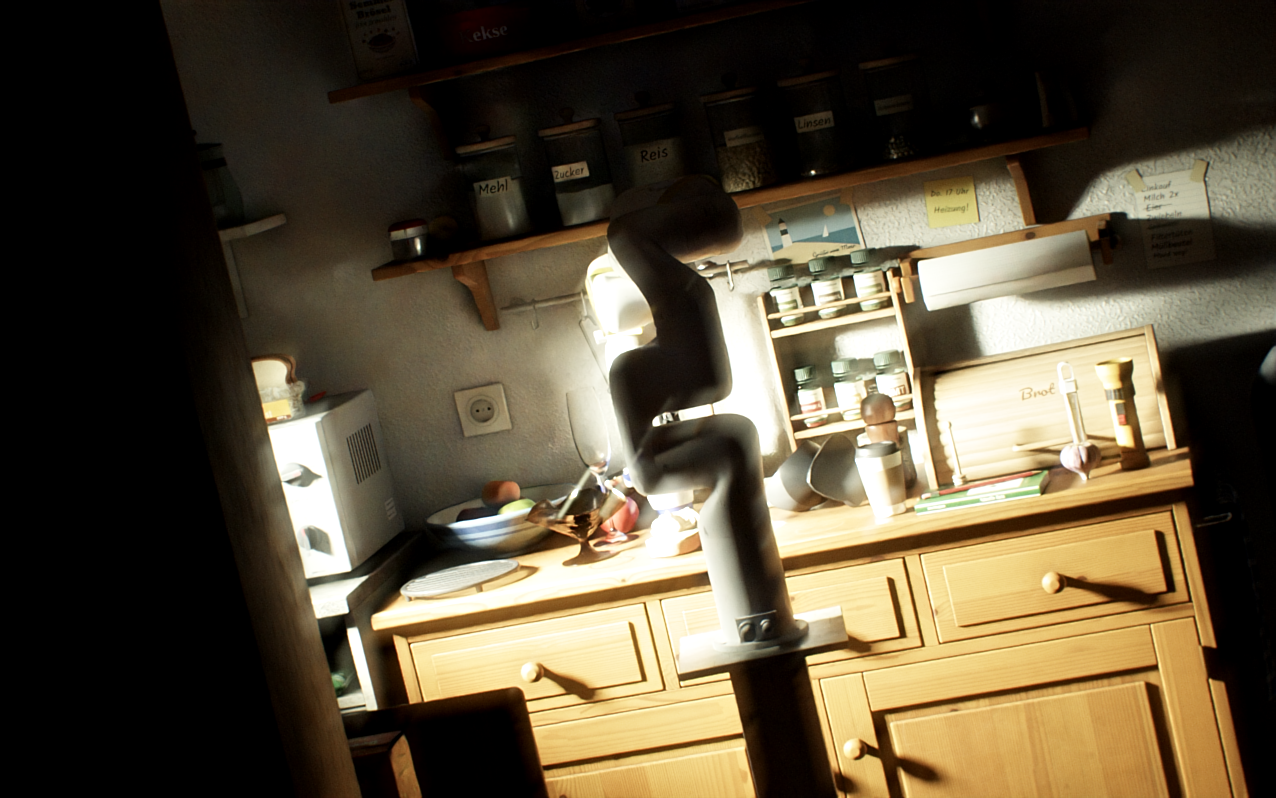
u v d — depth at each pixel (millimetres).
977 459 4289
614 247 3744
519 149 4613
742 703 3770
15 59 2102
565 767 4304
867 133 4521
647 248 3710
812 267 4523
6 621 2205
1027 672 4161
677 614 4228
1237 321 4479
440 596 4310
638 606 4235
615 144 4587
